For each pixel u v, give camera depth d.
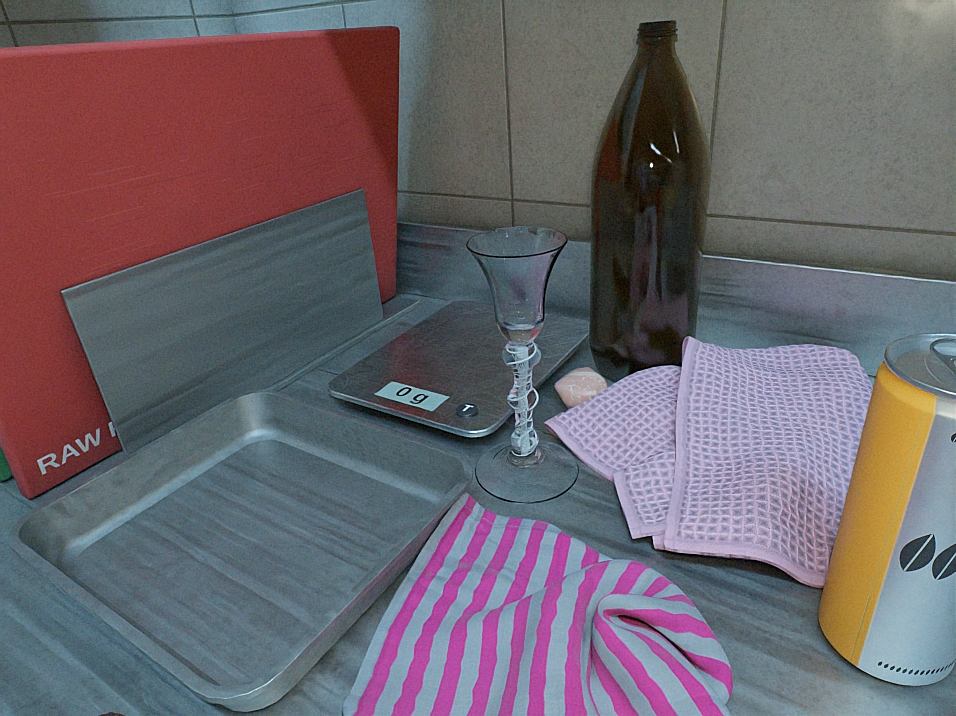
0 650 0.345
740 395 0.463
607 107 0.576
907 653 0.277
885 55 0.455
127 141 0.420
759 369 0.493
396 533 0.403
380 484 0.449
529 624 0.312
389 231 0.701
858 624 0.286
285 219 0.559
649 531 0.373
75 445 0.465
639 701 0.276
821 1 0.462
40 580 0.390
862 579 0.278
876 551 0.268
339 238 0.619
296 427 0.501
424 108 0.681
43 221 0.393
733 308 0.571
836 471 0.404
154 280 0.467
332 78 0.553
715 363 0.487
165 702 0.310
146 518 0.434
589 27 0.555
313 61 0.528
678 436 0.435
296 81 0.521
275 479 0.463
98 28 0.648
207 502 0.445
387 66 0.606
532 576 0.362
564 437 0.469
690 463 0.416
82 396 0.456
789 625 0.324
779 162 0.520
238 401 0.506
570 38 0.568
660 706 0.268
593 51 0.562
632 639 0.285
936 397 0.230
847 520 0.283
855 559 0.279
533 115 0.618
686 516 0.372
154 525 0.427
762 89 0.505
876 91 0.467
